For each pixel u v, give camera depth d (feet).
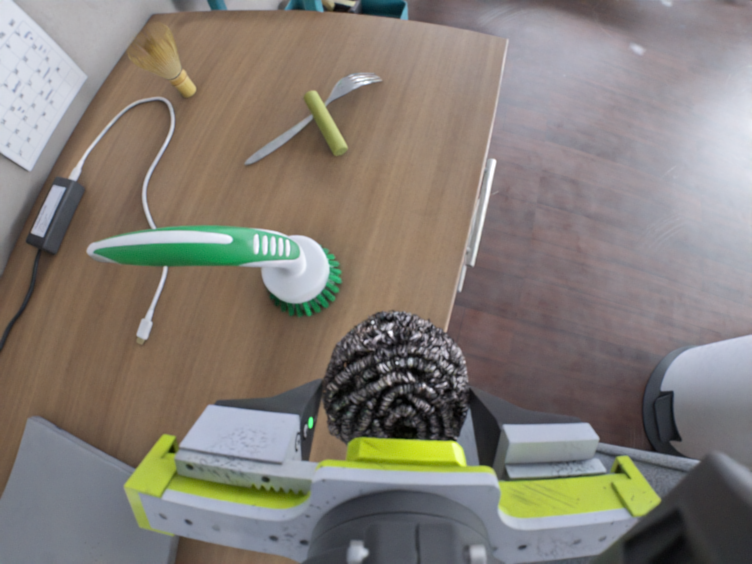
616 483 0.397
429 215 1.306
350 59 1.529
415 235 1.290
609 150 4.027
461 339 3.588
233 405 0.502
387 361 0.589
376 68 1.504
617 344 3.455
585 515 0.360
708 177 3.863
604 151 4.027
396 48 1.531
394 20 1.586
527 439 0.446
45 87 1.341
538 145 4.090
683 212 3.765
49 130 1.429
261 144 1.436
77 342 1.275
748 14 4.569
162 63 1.356
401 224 1.304
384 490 0.335
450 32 1.543
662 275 3.596
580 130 4.119
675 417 2.920
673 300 3.516
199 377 1.211
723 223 3.694
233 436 0.427
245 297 1.274
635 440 3.190
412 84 1.467
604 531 0.352
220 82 1.555
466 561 0.225
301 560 0.371
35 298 1.344
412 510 0.308
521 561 0.364
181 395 1.198
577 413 3.319
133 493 0.357
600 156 4.012
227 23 1.679
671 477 0.788
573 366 3.438
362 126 1.424
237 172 1.410
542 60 4.445
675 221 3.743
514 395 3.414
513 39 4.573
